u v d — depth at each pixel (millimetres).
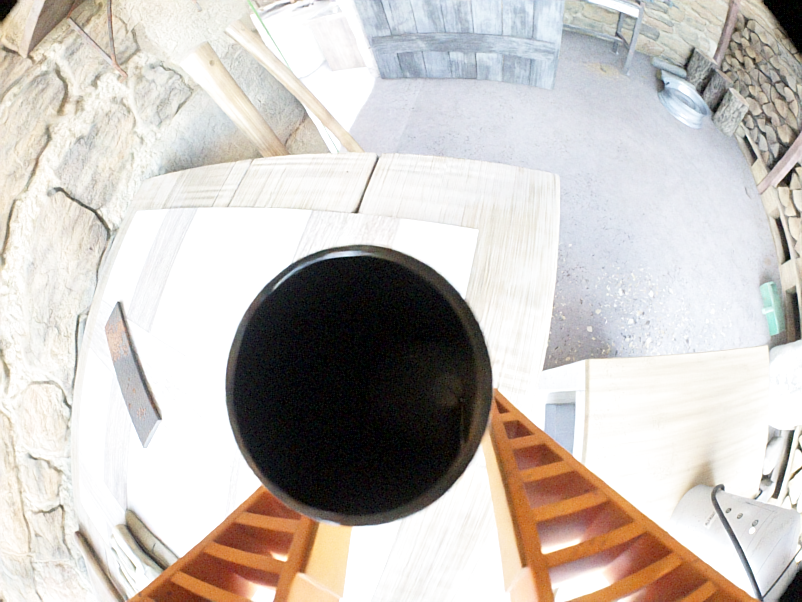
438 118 1207
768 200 567
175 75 284
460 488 124
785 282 495
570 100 1076
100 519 175
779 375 406
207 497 152
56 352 224
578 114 1044
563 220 942
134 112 256
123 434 187
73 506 213
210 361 177
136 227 261
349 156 195
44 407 199
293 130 601
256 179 215
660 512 204
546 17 718
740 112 536
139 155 302
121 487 175
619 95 1020
